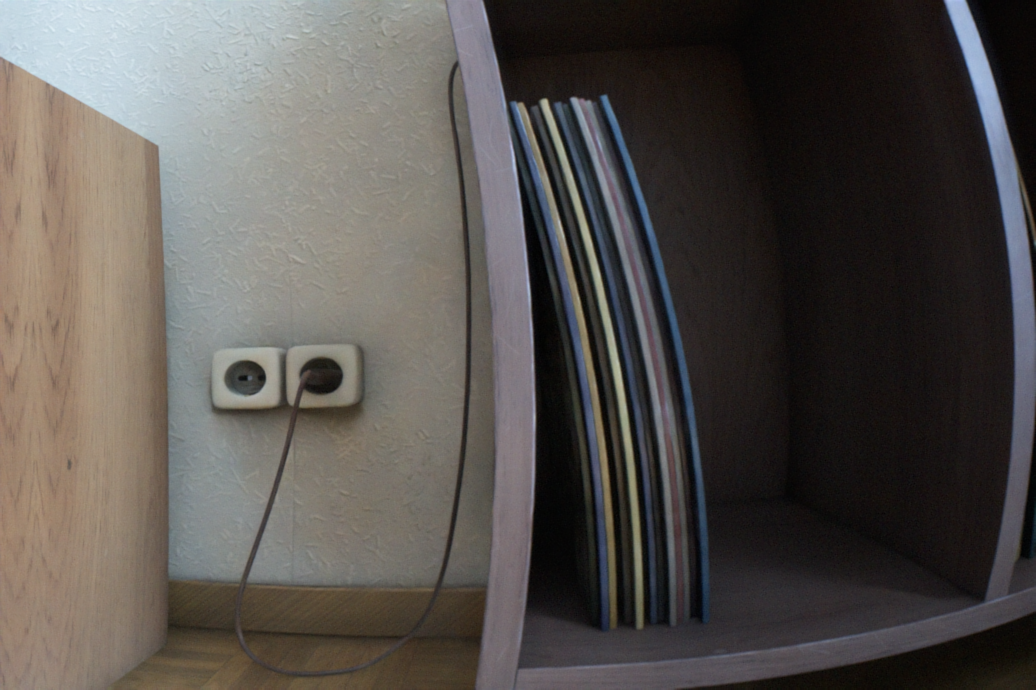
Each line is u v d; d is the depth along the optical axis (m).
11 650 0.527
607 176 0.369
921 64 0.277
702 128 0.619
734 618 0.299
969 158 0.243
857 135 0.385
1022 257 0.207
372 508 0.760
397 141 0.799
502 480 0.328
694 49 0.625
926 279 0.305
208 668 0.681
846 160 0.409
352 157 0.819
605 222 0.374
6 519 0.541
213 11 0.908
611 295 0.366
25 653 0.541
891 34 0.305
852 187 0.405
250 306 0.848
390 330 0.780
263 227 0.853
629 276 0.355
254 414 0.830
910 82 0.295
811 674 0.392
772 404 0.558
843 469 0.417
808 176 0.487
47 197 0.630
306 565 0.780
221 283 0.865
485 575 0.697
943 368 0.282
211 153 0.889
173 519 0.851
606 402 0.363
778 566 0.359
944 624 0.196
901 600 0.238
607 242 0.372
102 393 0.680
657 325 0.352
